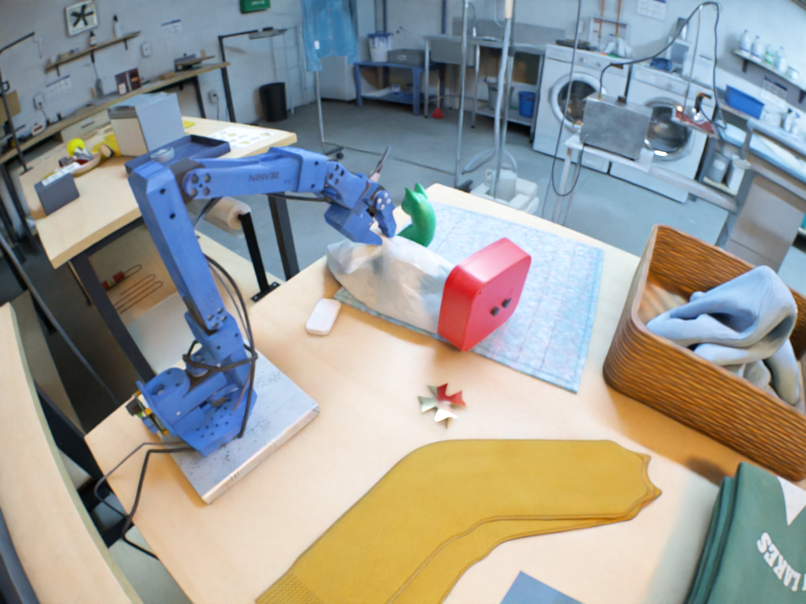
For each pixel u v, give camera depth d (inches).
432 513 12.64
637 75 88.72
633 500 12.15
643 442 14.31
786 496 8.69
